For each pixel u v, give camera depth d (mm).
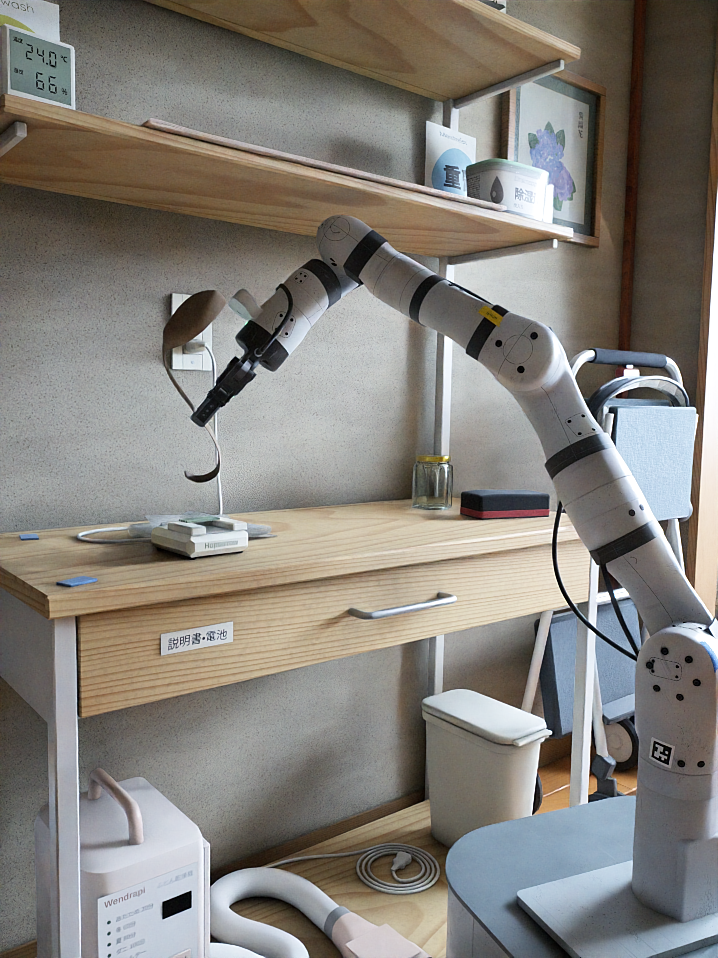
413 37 1304
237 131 1337
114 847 966
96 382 1225
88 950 928
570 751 2060
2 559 951
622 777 1944
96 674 836
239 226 1354
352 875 1412
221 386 1082
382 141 1527
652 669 920
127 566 924
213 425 1355
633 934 894
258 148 993
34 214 1149
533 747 1412
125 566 923
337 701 1574
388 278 1092
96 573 884
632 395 2050
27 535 1100
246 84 1340
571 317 1925
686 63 1900
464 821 1457
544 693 1703
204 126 1299
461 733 1434
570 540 1291
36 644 862
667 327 1967
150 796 1091
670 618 978
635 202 2013
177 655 892
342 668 1575
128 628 854
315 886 1311
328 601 1018
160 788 1350
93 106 1188
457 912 985
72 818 833
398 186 1149
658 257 1978
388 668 1651
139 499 1284
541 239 1414
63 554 987
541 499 1380
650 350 2006
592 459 979
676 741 910
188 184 1091
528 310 1827
